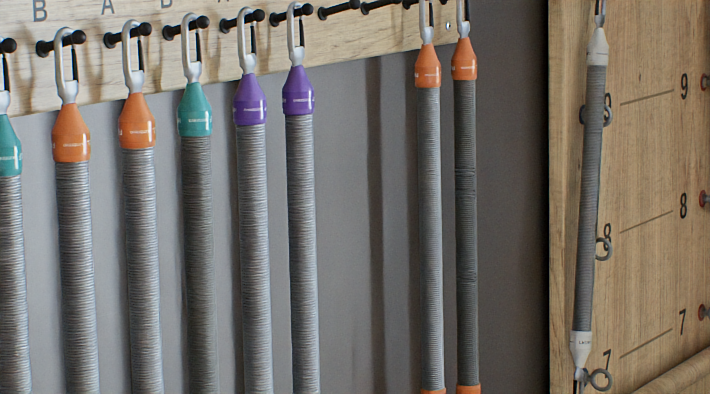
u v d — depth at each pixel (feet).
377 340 6.422
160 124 5.292
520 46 7.211
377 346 6.425
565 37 7.245
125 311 5.212
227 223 5.607
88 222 4.744
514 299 7.315
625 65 7.764
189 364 5.271
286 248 5.894
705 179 8.649
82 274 4.744
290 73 5.588
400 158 6.473
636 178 7.945
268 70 5.611
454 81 6.494
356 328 6.296
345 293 6.219
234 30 5.446
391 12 6.211
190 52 5.269
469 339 6.621
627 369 8.001
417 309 6.650
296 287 5.674
